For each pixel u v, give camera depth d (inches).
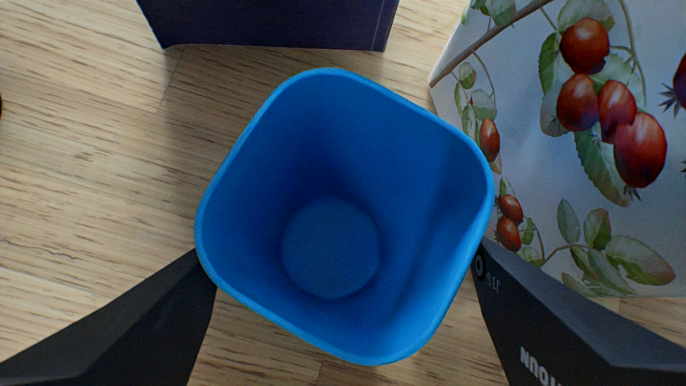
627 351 2.91
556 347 3.36
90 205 7.91
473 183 4.76
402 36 9.26
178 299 3.91
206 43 8.77
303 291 7.71
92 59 8.54
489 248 4.49
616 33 4.08
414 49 9.22
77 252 7.71
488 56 6.33
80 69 8.47
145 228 7.91
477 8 6.26
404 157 5.62
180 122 8.41
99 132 8.23
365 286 7.83
